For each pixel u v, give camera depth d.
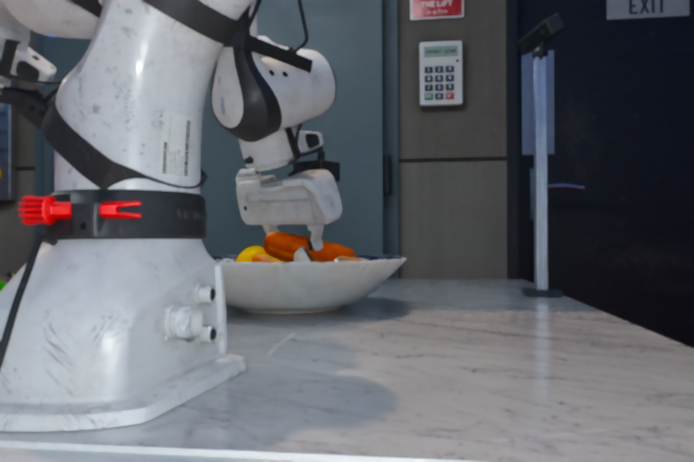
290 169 1.671
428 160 1.678
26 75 0.860
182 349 0.424
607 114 1.684
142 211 0.421
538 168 1.054
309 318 0.774
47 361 0.346
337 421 0.341
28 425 0.324
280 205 0.908
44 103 0.896
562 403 0.376
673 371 0.464
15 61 0.848
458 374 0.456
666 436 0.314
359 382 0.432
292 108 0.760
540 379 0.439
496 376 0.449
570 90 1.699
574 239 1.694
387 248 1.676
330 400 0.385
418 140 1.679
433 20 1.676
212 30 0.441
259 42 0.709
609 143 1.683
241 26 0.698
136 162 0.428
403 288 1.221
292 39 1.673
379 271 0.794
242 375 0.455
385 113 1.680
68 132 0.429
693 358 0.513
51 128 0.440
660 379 0.438
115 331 0.356
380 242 1.635
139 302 0.376
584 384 0.424
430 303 0.944
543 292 1.032
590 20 1.693
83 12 0.469
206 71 0.467
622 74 1.680
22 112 0.878
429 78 1.647
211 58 0.466
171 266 0.421
